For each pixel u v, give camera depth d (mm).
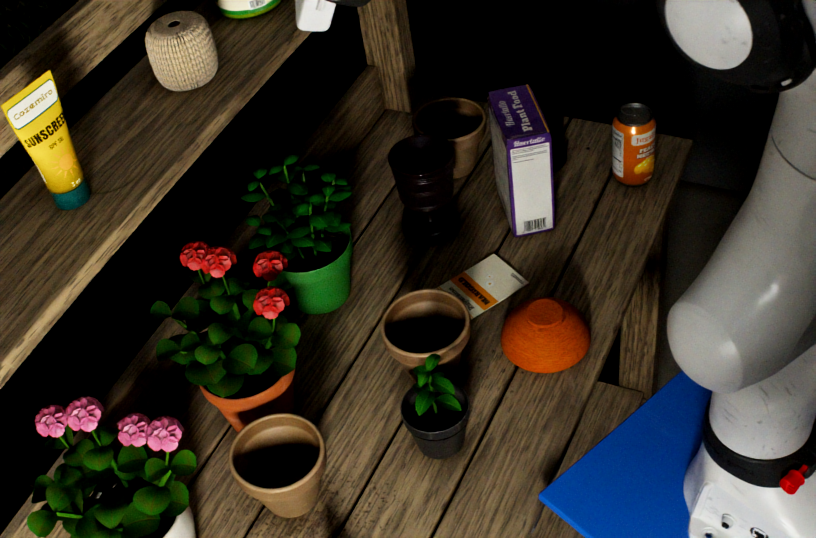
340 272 1423
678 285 2575
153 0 1176
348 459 1291
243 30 1223
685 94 2578
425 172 1538
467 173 1643
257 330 1219
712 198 2783
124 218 999
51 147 970
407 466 1273
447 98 1634
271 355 1223
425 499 1236
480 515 1211
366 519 1225
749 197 842
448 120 1652
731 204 2758
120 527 1078
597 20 2519
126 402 1308
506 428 1296
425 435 1218
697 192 2807
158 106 1130
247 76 1149
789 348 859
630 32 2504
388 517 1224
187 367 1230
